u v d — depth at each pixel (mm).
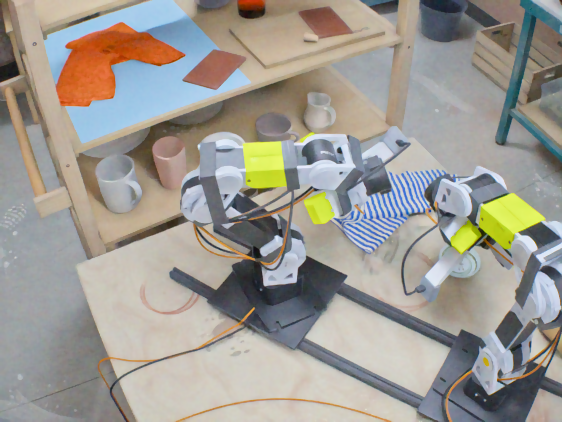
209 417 1055
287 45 1439
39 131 2979
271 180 960
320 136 995
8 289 2286
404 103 1655
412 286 1253
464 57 3399
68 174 1234
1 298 2253
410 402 1057
